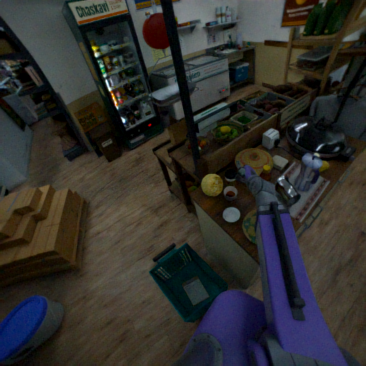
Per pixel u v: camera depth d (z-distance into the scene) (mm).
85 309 1403
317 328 286
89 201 2319
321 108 1320
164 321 1273
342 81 1753
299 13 2464
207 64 2785
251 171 760
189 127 933
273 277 369
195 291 1352
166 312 1319
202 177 1131
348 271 1258
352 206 1608
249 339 402
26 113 4779
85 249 1834
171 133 1653
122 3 1724
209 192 978
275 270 380
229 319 441
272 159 1043
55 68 2168
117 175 2568
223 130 1347
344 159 994
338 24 1352
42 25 1906
